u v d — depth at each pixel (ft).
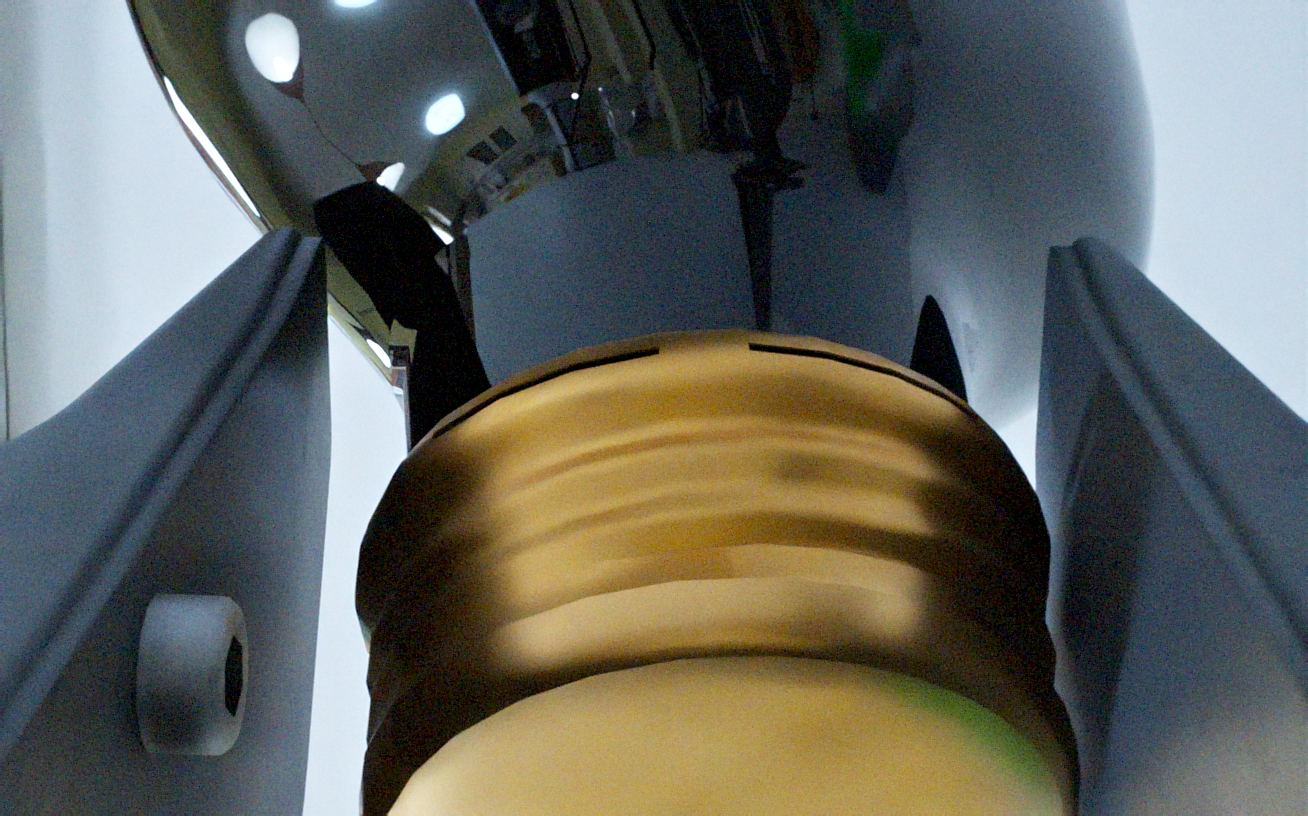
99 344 2.623
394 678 0.398
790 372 0.390
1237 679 0.320
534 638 0.372
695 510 0.377
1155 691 0.362
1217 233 2.079
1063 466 0.425
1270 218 2.059
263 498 0.399
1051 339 0.442
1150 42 2.104
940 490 0.391
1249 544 0.328
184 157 2.571
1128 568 0.377
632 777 0.384
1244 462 0.350
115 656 0.321
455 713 0.376
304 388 0.431
